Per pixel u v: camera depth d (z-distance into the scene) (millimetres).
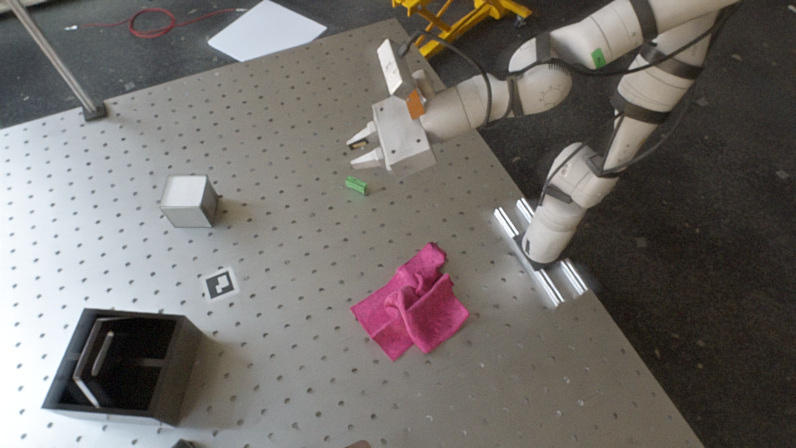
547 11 3037
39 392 999
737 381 1863
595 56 657
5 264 1150
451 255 1172
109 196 1253
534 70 666
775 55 2842
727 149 2466
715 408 1811
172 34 2895
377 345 1056
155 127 1377
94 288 1120
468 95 692
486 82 646
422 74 678
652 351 1922
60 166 1302
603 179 844
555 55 683
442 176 1295
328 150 1338
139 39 2869
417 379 1019
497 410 988
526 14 2836
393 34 1595
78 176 1286
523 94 676
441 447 962
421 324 1045
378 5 3054
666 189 2332
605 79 2724
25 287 1119
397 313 1047
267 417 977
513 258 1169
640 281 2079
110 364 901
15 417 973
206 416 977
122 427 965
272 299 1109
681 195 2315
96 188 1266
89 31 2904
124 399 954
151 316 972
